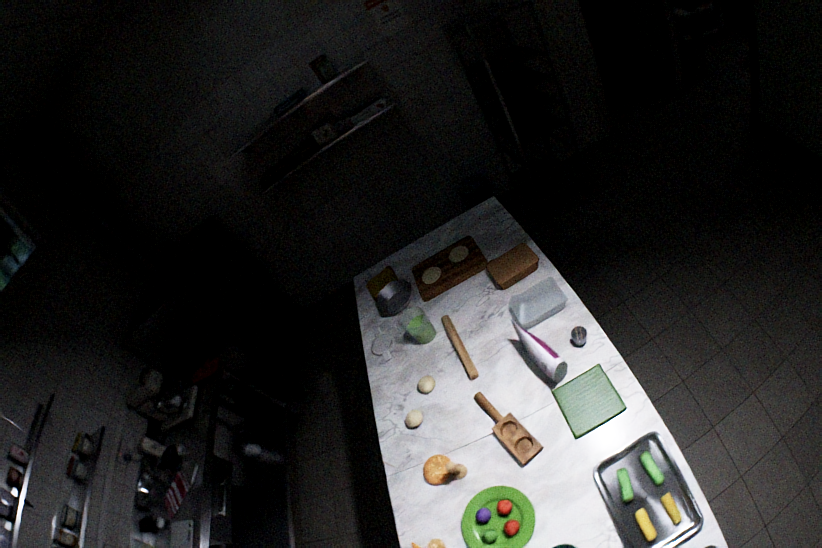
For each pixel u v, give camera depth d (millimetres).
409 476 951
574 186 2545
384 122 2346
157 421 1857
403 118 2354
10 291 1137
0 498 545
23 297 1226
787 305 1102
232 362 2177
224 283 2235
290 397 2641
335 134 2144
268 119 2133
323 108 2190
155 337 1899
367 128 2351
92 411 1432
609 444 728
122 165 2005
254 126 2150
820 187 1171
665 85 2676
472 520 767
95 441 1226
